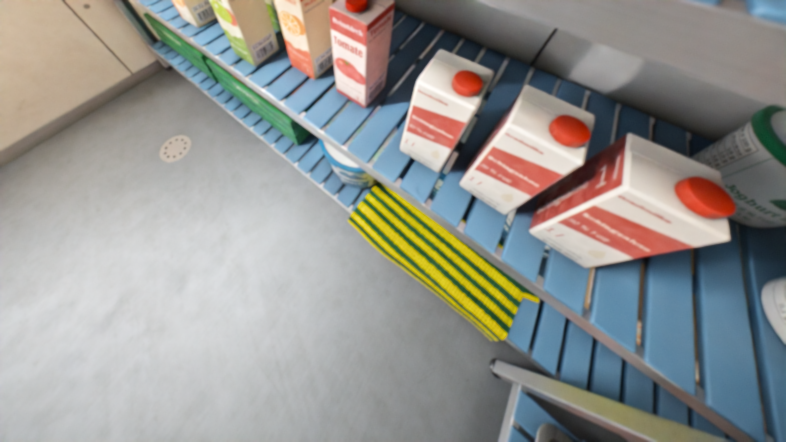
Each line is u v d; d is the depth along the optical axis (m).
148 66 1.261
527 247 0.371
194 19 0.658
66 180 0.973
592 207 0.281
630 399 0.527
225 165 1.007
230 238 0.853
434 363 0.674
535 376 0.512
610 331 0.317
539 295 0.359
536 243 0.375
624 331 0.317
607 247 0.305
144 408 0.629
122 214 0.899
